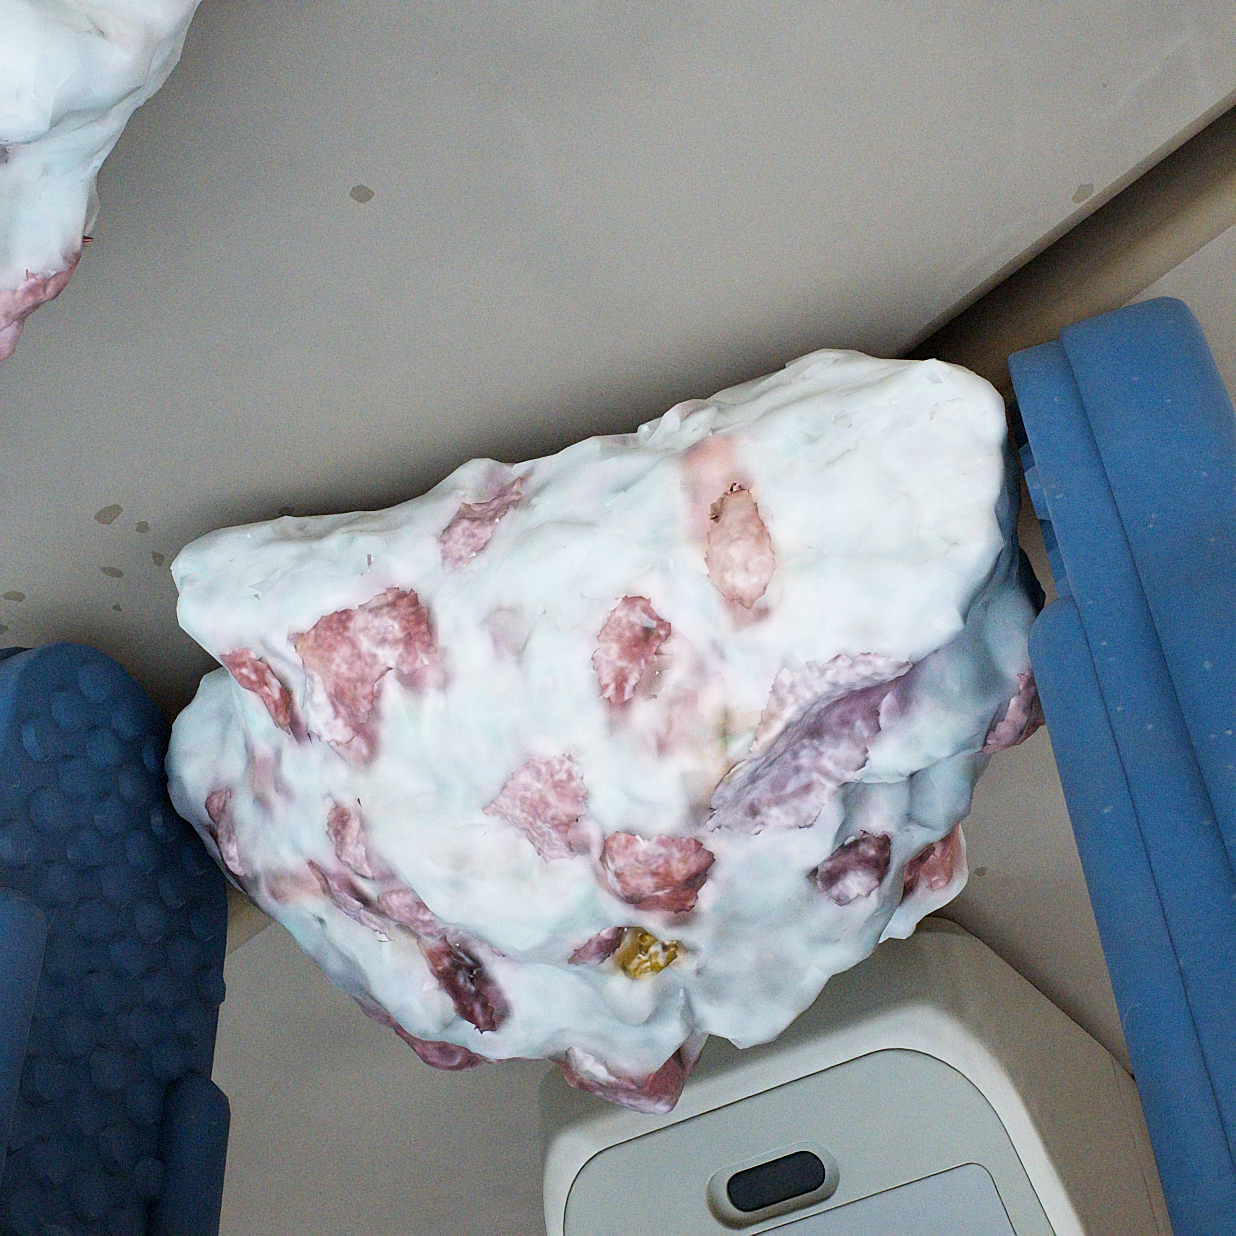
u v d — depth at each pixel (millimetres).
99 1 80
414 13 105
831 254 119
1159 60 111
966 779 117
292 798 123
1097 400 105
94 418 124
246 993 175
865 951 117
